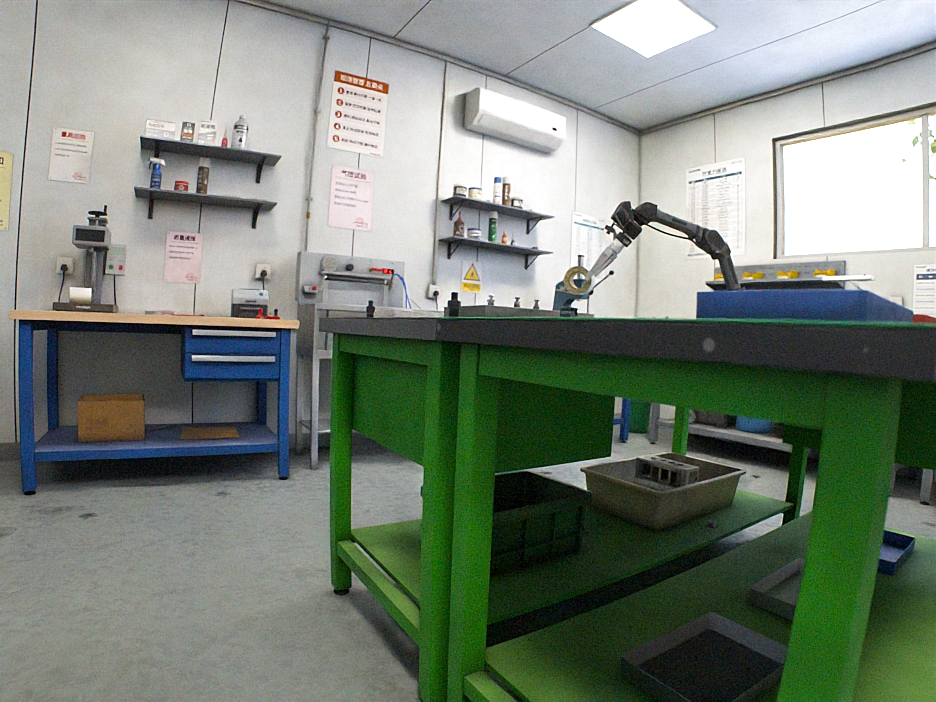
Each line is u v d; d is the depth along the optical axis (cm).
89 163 246.2
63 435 224.5
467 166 382.7
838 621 36.6
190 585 139.1
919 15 252.4
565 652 91.9
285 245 313.8
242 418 305.5
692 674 83.4
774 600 103.7
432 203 368.7
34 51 226.2
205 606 129.0
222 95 283.2
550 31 323.2
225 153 276.7
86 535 161.1
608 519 168.7
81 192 245.8
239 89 288.4
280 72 301.1
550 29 320.7
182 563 152.2
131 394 250.2
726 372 47.6
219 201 278.8
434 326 88.6
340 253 334.1
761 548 141.5
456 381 94.9
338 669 109.4
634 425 439.7
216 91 281.0
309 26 307.8
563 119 404.7
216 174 286.6
